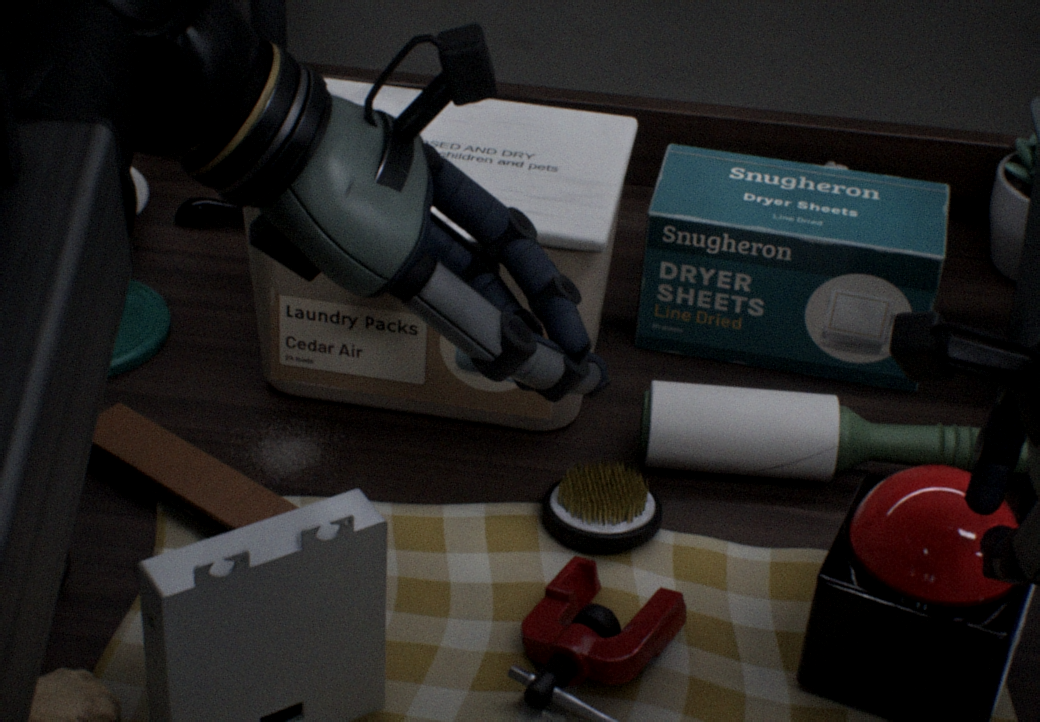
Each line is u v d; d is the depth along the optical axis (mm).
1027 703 972
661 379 1176
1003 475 836
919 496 922
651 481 1097
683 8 1380
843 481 1106
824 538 1065
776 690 969
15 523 521
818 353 1176
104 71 659
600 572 1032
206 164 737
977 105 1396
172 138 725
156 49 712
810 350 1176
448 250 829
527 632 970
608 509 1041
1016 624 919
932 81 1389
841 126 1317
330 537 867
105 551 1026
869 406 1165
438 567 1029
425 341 1093
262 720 913
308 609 881
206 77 713
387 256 750
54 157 611
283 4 1360
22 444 534
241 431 1114
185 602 839
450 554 1037
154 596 839
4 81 581
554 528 1046
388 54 1427
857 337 1164
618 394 1162
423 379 1106
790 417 1077
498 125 1126
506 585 1020
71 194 600
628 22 1391
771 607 1017
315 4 1412
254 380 1154
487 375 786
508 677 966
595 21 1393
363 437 1116
